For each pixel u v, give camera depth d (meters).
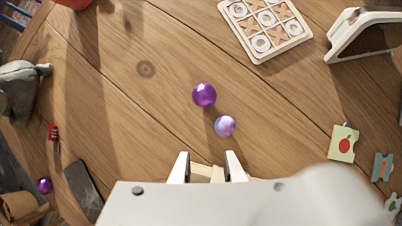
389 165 0.357
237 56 0.398
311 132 0.383
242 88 0.396
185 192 0.100
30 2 1.294
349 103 0.378
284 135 0.387
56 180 0.420
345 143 0.370
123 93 0.413
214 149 0.396
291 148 0.385
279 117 0.389
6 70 0.321
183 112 0.402
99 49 0.420
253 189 0.100
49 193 0.421
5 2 0.399
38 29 0.440
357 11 0.247
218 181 0.288
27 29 0.445
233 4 0.395
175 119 0.403
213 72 0.400
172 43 0.408
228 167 0.156
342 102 0.379
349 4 0.382
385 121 0.368
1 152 1.267
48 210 0.464
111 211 0.085
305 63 0.388
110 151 0.410
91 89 0.418
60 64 0.427
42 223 1.212
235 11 0.398
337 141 0.371
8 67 0.330
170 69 0.407
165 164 0.401
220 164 0.394
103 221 0.078
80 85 0.420
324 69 0.384
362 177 0.369
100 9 0.425
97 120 0.414
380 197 0.361
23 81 0.356
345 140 0.370
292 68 0.390
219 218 0.083
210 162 0.396
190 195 0.098
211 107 0.399
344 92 0.379
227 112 0.396
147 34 0.413
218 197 0.096
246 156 0.391
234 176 0.142
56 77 0.427
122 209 0.087
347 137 0.370
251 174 0.389
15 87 0.338
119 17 0.420
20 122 0.390
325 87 0.383
